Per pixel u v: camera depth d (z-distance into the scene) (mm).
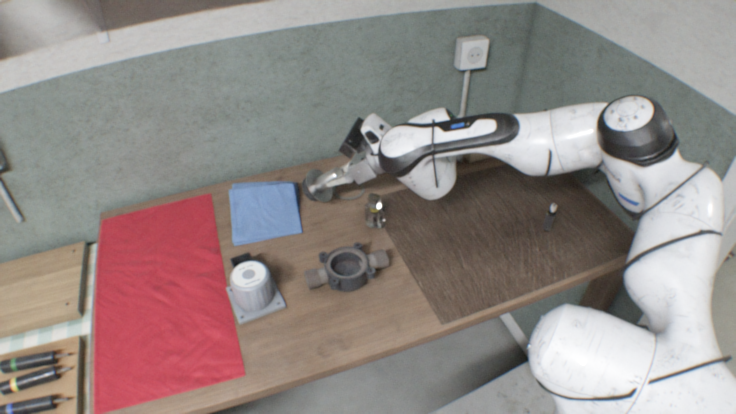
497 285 967
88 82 944
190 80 1043
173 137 1116
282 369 820
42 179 1035
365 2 1081
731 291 1987
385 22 1135
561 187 1220
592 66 1122
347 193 1200
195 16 954
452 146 756
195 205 1164
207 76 1053
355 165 975
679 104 902
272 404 1633
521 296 945
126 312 905
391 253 1040
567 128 695
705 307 450
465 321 900
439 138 770
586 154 690
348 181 999
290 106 1189
